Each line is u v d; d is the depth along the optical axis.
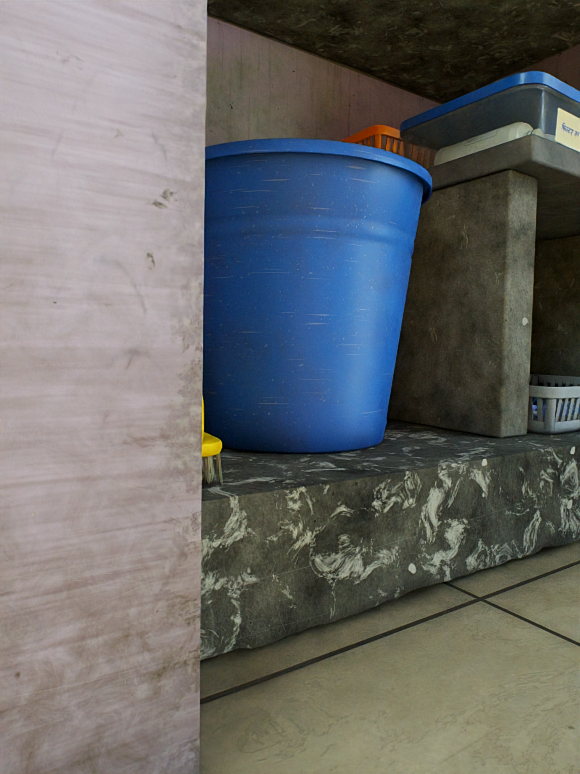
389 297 0.544
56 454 0.233
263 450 0.531
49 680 0.237
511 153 0.620
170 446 0.262
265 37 1.000
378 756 0.302
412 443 0.605
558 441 0.636
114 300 0.243
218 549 0.376
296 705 0.344
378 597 0.459
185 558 0.269
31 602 0.231
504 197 0.635
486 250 0.656
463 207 0.683
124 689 0.256
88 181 0.234
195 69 0.257
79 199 0.233
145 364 0.253
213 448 0.402
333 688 0.362
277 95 1.021
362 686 0.365
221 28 0.951
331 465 0.485
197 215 0.262
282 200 0.486
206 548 0.371
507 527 0.556
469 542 0.521
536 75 0.634
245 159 0.486
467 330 0.681
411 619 0.457
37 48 0.220
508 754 0.305
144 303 0.251
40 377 0.228
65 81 0.227
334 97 1.093
